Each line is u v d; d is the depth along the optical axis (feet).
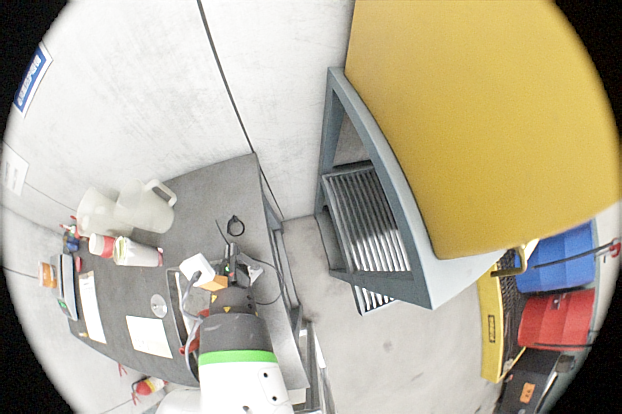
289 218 4.054
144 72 0.555
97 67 0.287
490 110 0.237
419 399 2.329
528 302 2.235
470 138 0.327
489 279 3.022
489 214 0.313
